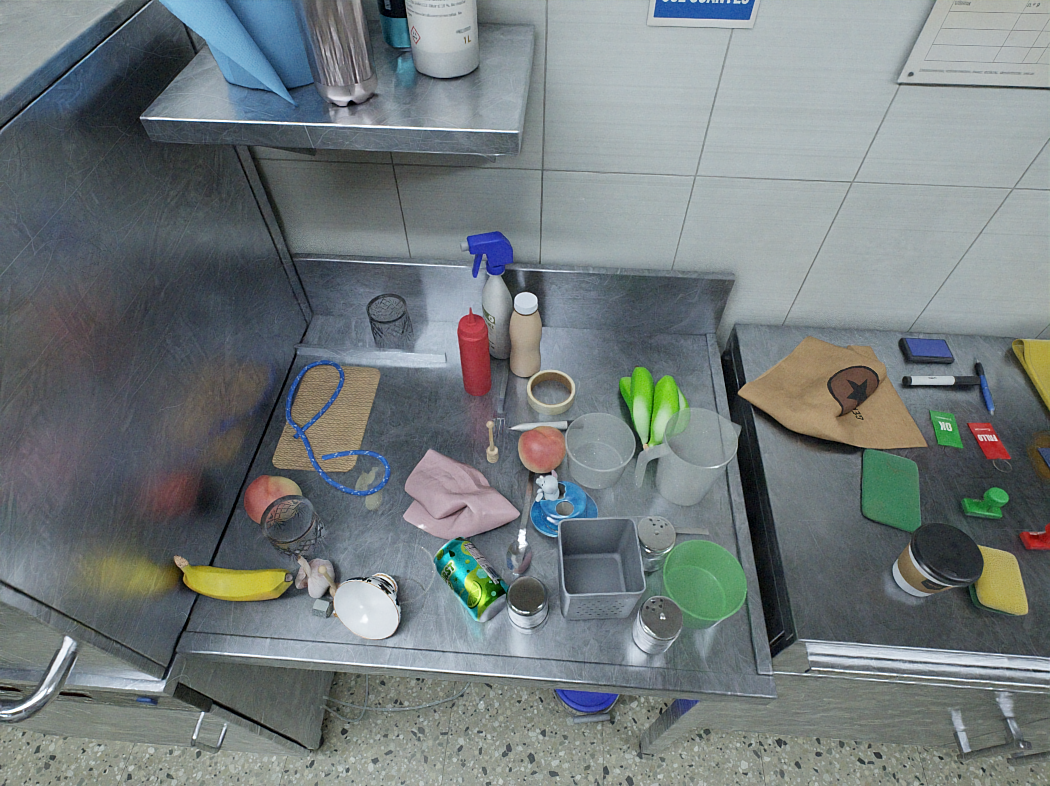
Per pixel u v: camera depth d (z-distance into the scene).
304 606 0.885
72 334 0.634
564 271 1.115
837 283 1.121
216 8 0.582
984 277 1.086
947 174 0.935
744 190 0.983
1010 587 0.848
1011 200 0.962
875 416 1.066
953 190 0.956
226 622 0.871
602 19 0.799
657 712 1.570
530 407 1.108
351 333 1.224
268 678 1.143
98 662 0.750
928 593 0.850
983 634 0.839
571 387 1.106
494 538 0.950
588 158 0.958
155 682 0.826
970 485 0.984
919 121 0.874
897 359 1.152
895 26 0.780
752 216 1.021
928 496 0.972
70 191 0.620
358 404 1.110
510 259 1.026
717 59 0.827
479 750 1.518
